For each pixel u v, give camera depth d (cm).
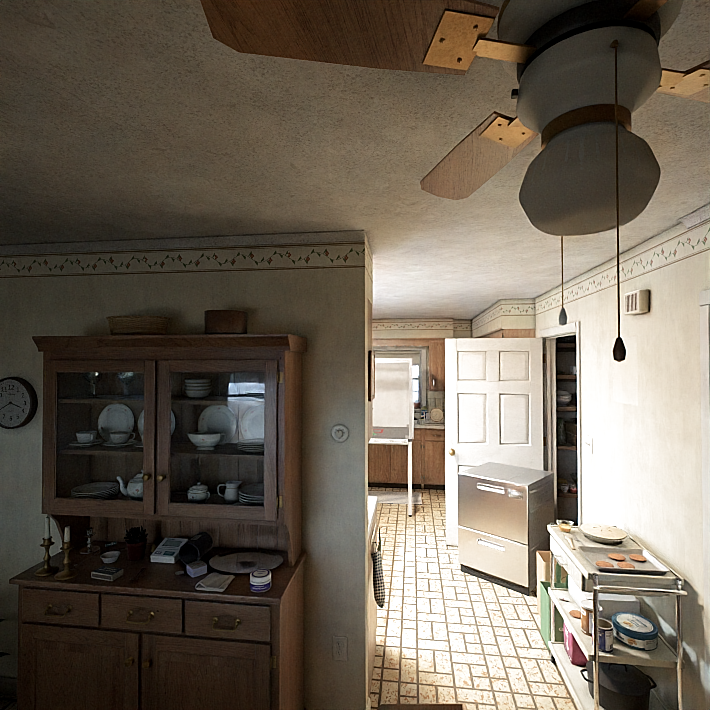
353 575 215.7
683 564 202.7
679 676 195.7
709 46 89.6
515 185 160.2
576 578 215.7
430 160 140.2
